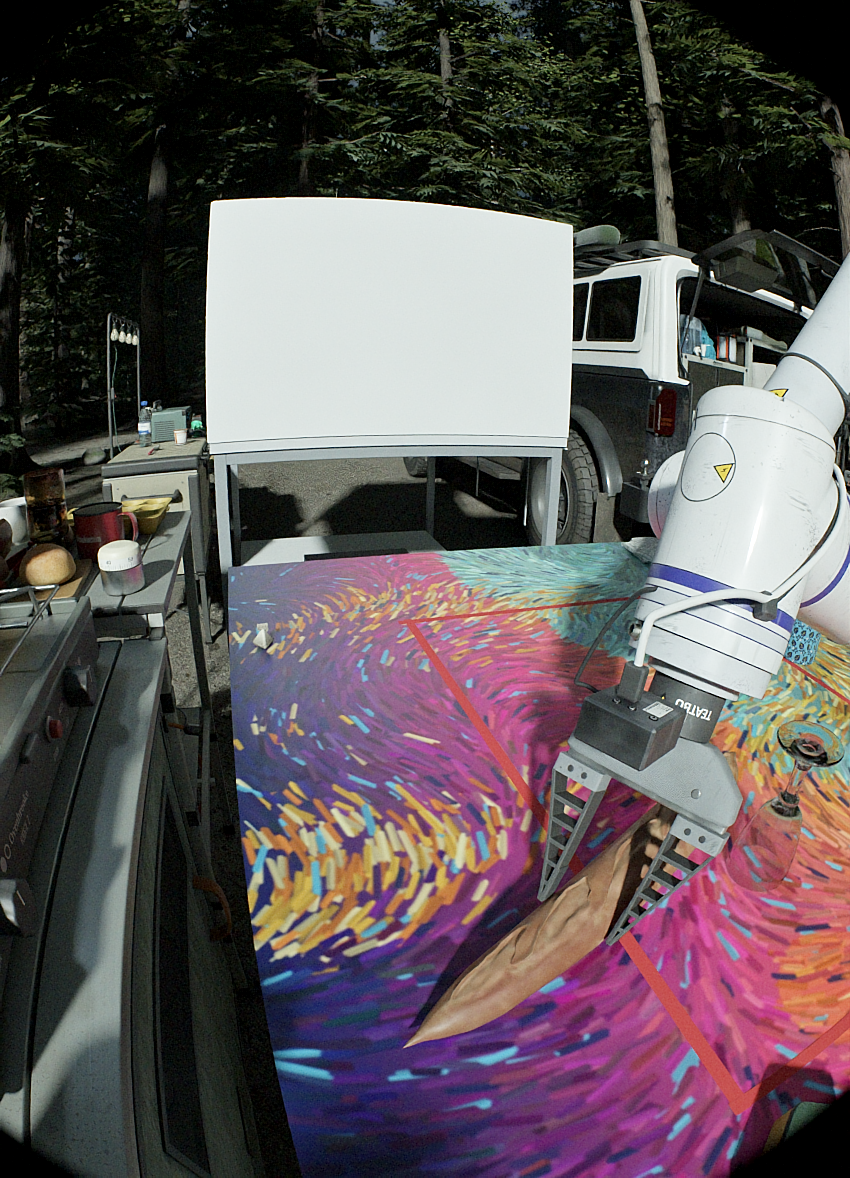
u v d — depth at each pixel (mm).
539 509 3589
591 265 3335
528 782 585
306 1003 342
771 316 3074
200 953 627
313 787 575
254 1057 864
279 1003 340
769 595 274
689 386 2561
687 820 311
